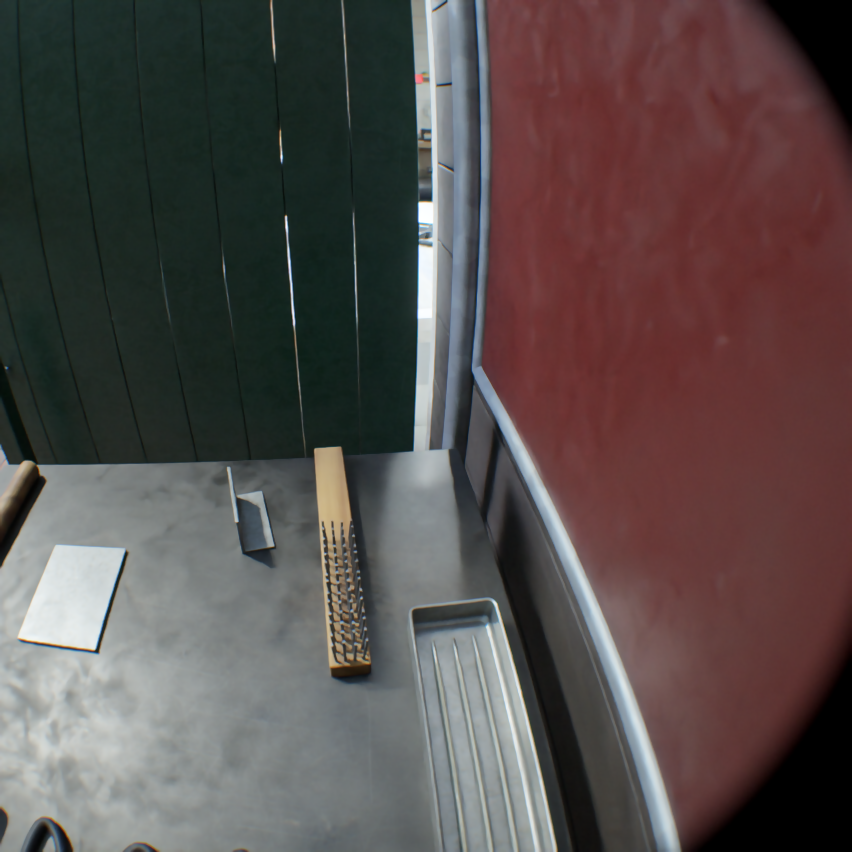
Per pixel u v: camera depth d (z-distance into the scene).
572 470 0.342
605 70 0.226
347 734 0.315
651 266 0.227
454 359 0.584
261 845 0.240
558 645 0.425
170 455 1.139
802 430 0.126
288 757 0.300
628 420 0.264
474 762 0.279
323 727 0.321
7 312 0.955
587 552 0.314
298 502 0.533
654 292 0.227
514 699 0.313
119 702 0.334
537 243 0.378
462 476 0.551
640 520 0.248
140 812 0.255
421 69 3.582
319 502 0.508
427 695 0.335
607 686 0.319
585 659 0.365
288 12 0.714
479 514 0.499
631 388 0.259
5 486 0.563
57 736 0.300
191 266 0.935
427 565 0.450
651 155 0.206
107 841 0.230
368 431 1.123
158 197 0.867
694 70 0.152
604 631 0.273
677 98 0.171
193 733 0.316
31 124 0.774
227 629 0.401
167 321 0.985
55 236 0.887
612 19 0.201
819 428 0.117
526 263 0.407
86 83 0.749
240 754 0.302
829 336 0.110
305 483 0.558
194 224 0.896
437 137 0.803
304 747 0.307
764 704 0.120
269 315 0.988
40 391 1.049
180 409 1.082
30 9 0.655
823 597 0.104
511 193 0.419
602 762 0.298
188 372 1.041
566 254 0.329
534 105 0.336
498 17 0.359
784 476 0.136
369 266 0.948
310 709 0.335
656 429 0.234
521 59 0.338
